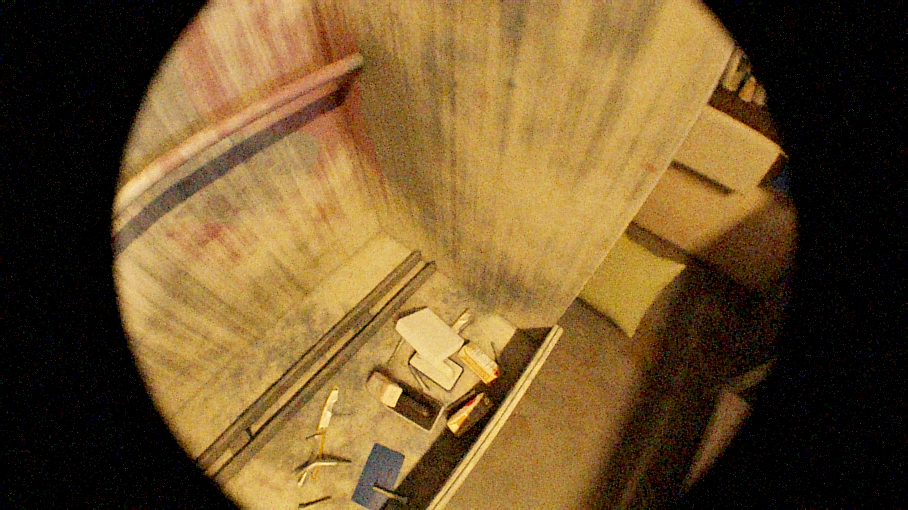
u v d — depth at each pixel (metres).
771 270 1.510
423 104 0.463
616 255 1.523
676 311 1.629
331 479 0.577
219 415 0.639
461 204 0.576
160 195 0.421
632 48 0.239
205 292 0.576
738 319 1.580
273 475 0.573
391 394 0.605
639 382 1.409
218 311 0.624
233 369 0.709
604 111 0.294
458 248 0.705
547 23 0.271
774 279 1.521
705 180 1.520
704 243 1.747
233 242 0.579
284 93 0.409
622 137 0.299
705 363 1.444
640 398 1.364
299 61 0.500
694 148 1.356
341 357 0.695
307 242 0.748
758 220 1.425
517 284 0.635
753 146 1.153
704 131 1.276
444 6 0.327
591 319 1.616
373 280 0.867
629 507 1.083
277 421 0.605
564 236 0.450
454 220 0.633
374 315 0.804
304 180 0.647
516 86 0.341
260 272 0.673
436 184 0.587
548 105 0.331
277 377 0.703
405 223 0.815
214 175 0.484
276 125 0.531
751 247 1.539
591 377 1.434
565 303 0.564
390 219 0.867
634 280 1.473
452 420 0.614
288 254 0.716
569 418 1.327
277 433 0.627
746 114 1.181
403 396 0.631
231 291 0.630
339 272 0.883
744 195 1.313
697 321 1.587
